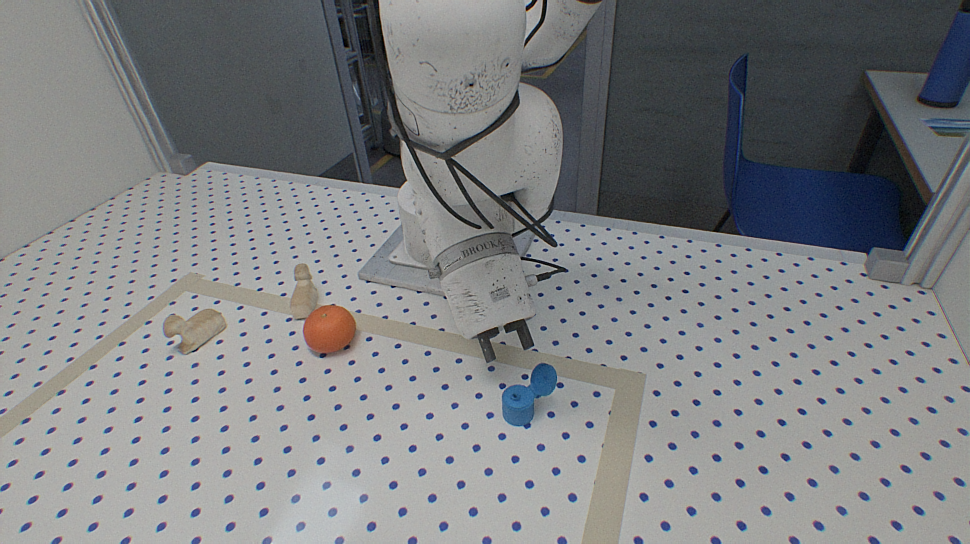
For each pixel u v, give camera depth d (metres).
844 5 1.332
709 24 1.470
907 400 0.443
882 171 1.523
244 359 0.520
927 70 1.346
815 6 1.355
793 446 0.413
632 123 1.720
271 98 1.758
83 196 0.775
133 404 0.481
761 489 0.386
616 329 0.528
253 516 0.389
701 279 0.585
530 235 0.655
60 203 0.747
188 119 1.498
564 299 0.569
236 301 0.594
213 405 0.475
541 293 0.579
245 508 0.394
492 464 0.414
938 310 0.527
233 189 0.819
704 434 0.426
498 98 0.292
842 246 1.217
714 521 0.369
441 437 0.436
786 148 1.586
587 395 0.463
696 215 1.827
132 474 0.423
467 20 0.242
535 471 0.407
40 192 0.721
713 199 1.769
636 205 1.892
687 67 1.557
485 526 0.375
